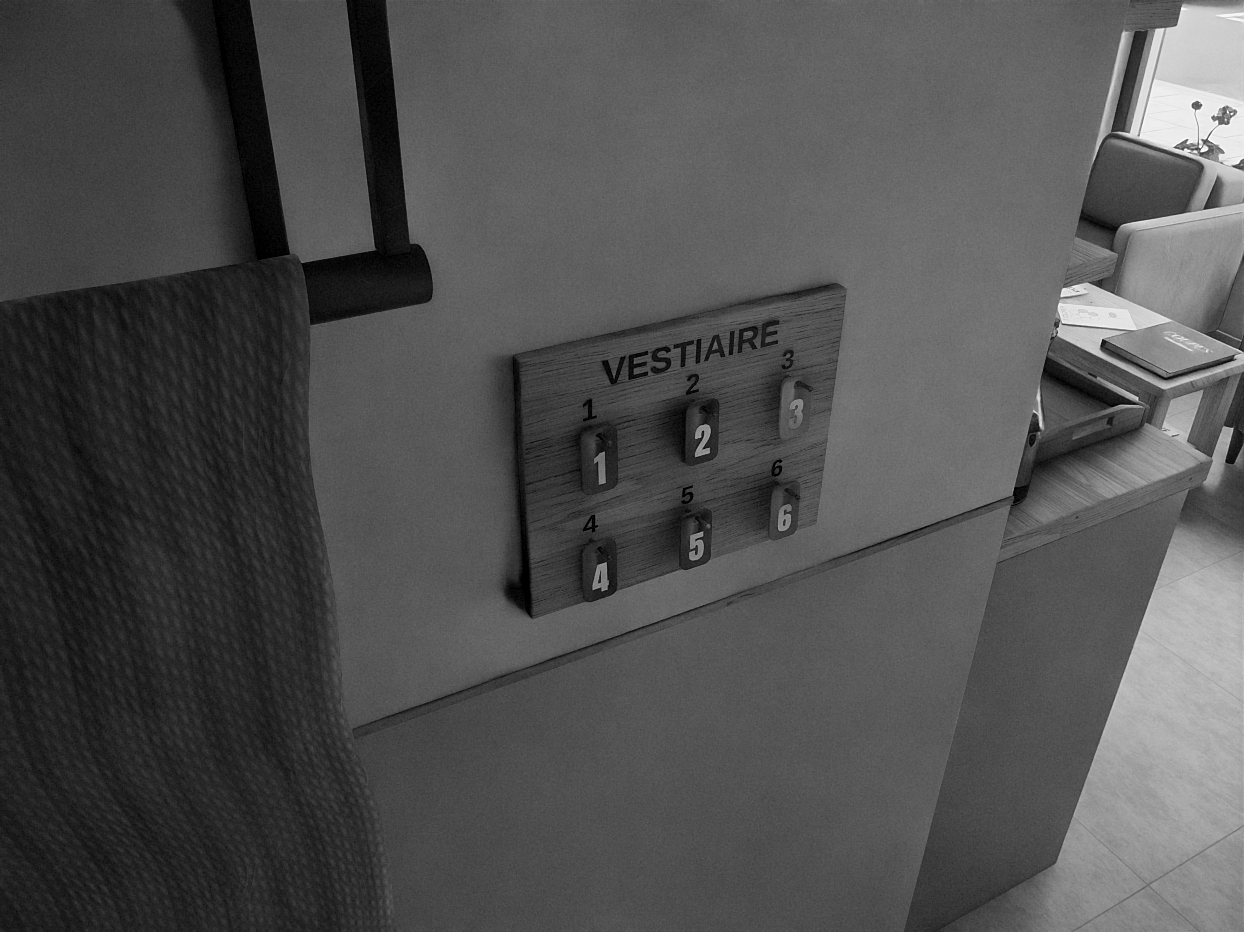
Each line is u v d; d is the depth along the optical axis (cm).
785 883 145.2
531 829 112.9
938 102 92.1
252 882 54.5
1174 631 262.0
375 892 59.5
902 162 93.4
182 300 39.5
